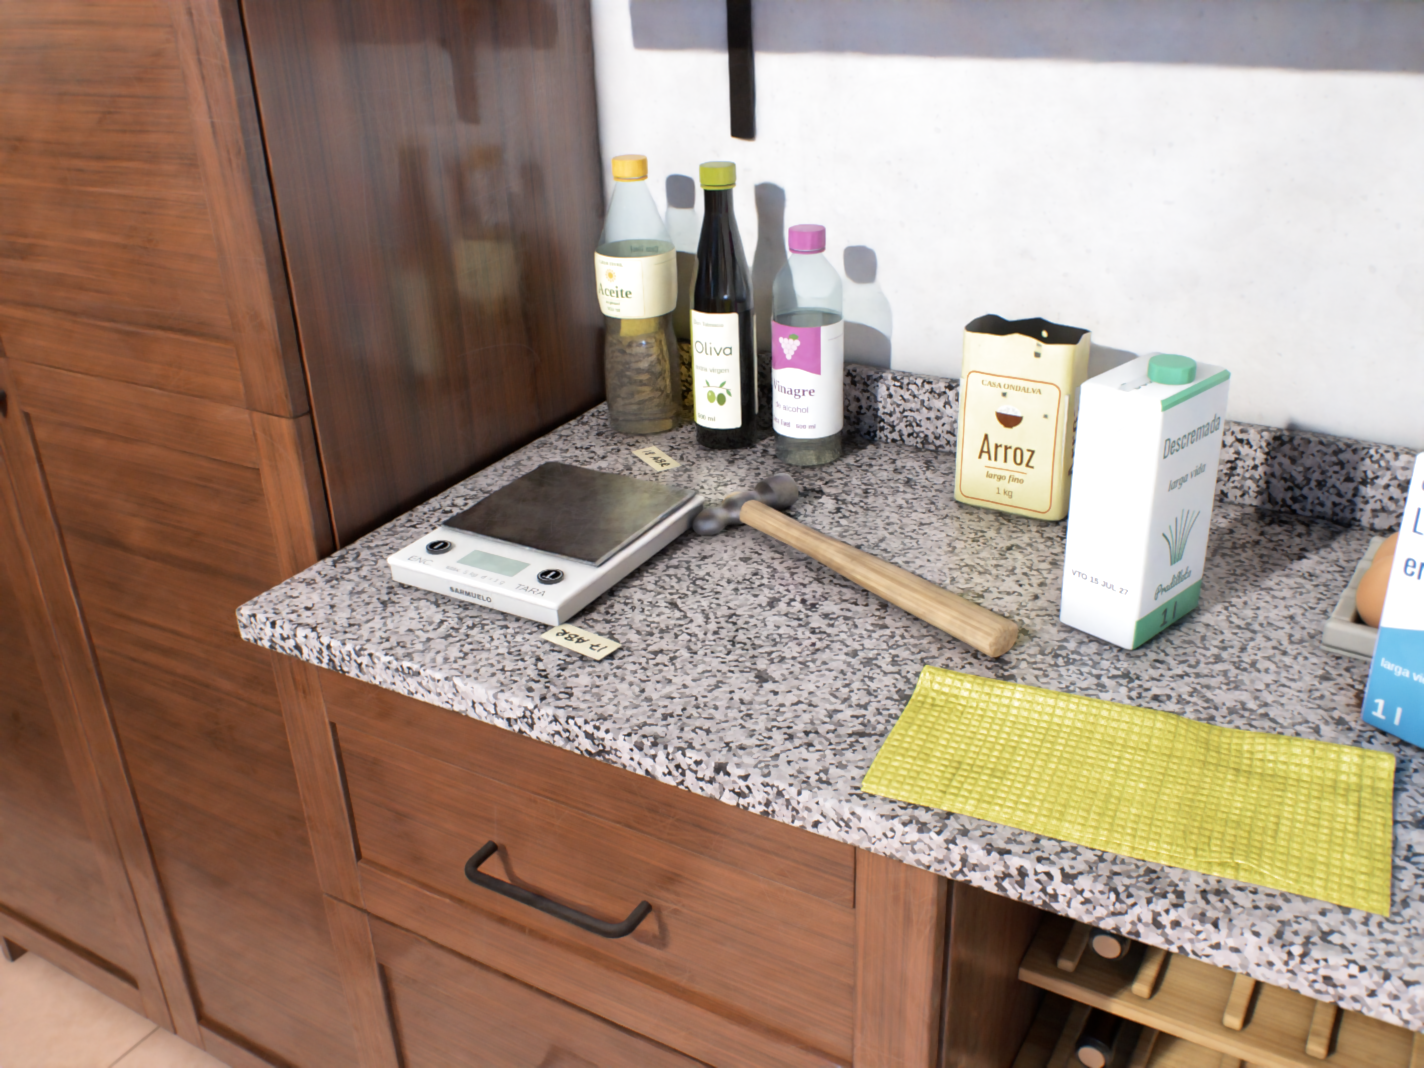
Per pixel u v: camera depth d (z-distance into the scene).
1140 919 0.703
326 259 1.054
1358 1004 0.655
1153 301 1.120
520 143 1.233
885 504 1.158
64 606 1.375
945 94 1.140
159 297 1.099
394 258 1.120
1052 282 1.159
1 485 1.343
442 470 1.229
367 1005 1.199
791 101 1.217
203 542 1.209
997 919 0.924
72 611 1.371
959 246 1.190
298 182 1.014
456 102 1.148
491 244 1.226
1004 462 1.109
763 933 0.893
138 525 1.254
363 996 1.196
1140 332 1.136
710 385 1.252
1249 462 1.111
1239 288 1.079
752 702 0.883
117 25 0.994
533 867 0.997
